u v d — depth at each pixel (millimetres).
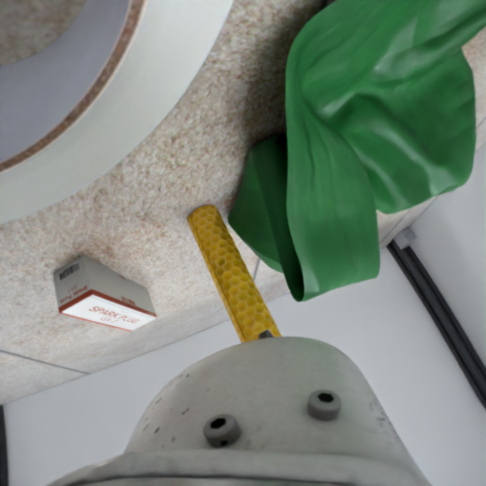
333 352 69
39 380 329
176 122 119
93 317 175
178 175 148
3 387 293
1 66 66
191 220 179
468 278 416
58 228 136
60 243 146
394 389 423
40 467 324
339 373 59
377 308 492
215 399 54
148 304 225
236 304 153
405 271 523
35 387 349
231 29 93
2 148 50
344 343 459
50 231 134
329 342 458
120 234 165
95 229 151
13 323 186
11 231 120
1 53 65
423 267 506
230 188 178
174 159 137
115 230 160
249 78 116
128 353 388
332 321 476
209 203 181
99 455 344
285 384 54
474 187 360
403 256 516
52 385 375
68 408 370
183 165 143
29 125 53
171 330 379
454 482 352
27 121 53
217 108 123
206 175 158
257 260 300
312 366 60
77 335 259
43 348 249
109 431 363
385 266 535
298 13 96
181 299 298
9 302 163
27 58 68
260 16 92
